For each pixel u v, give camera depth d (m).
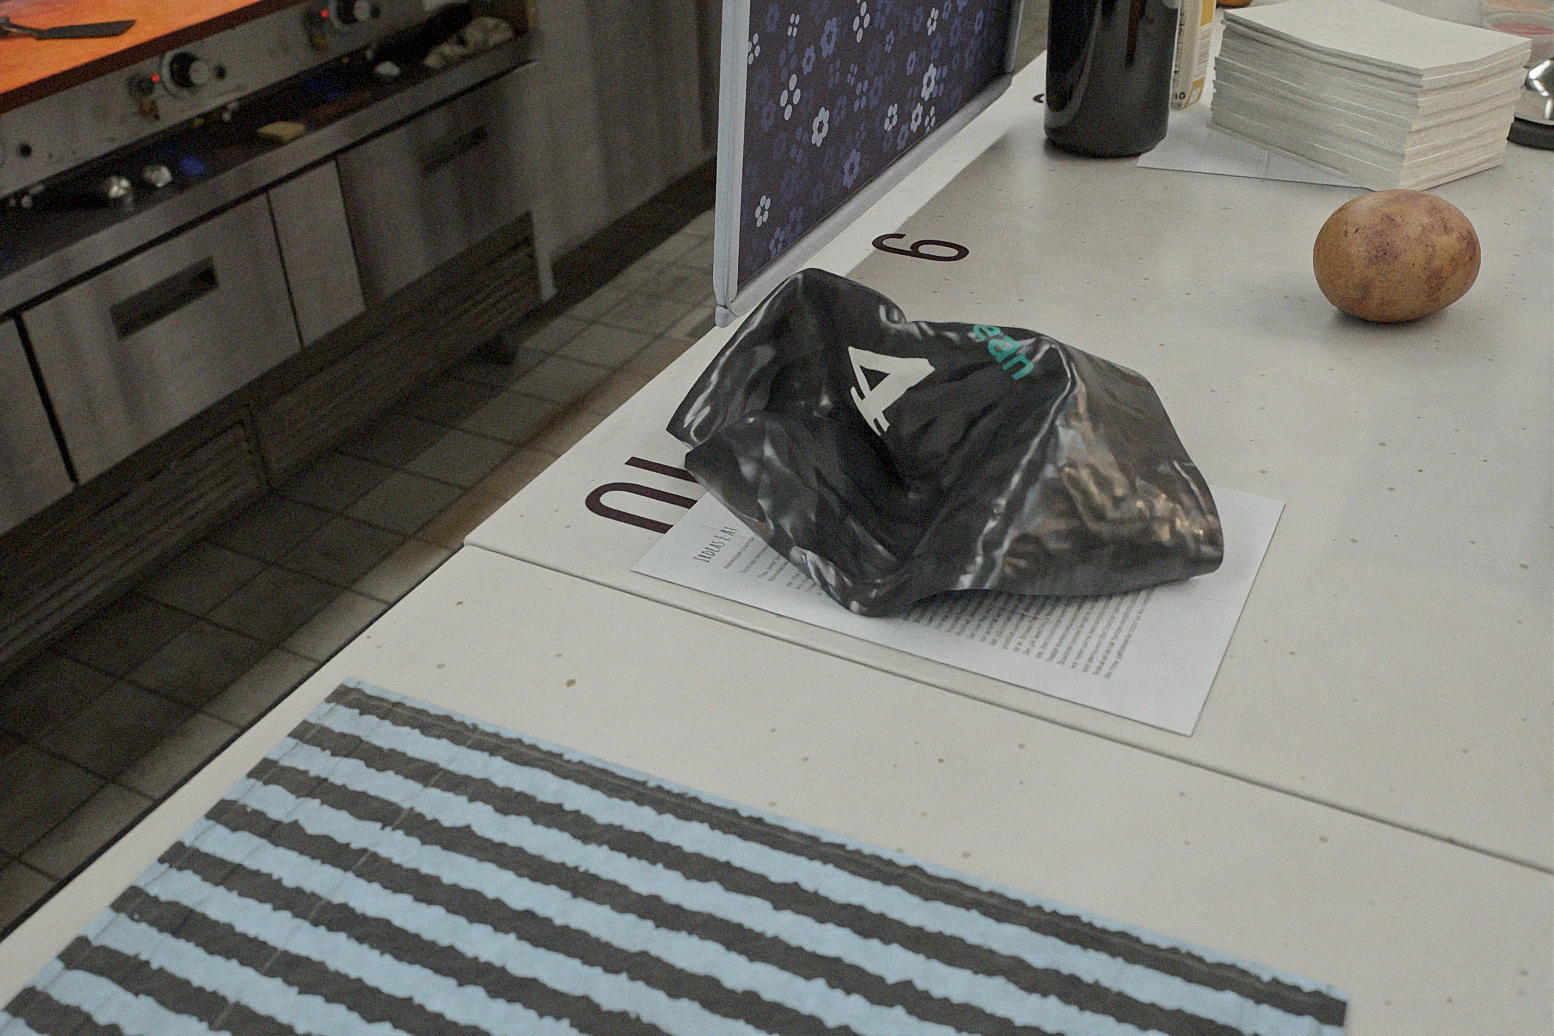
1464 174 0.950
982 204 0.934
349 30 2.214
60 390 1.787
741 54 0.657
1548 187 0.935
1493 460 0.665
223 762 0.523
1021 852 0.477
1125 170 0.977
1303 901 0.455
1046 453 0.558
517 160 2.504
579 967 0.440
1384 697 0.533
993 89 1.013
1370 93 0.915
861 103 0.822
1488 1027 0.414
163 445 2.014
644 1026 0.422
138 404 1.902
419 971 0.440
